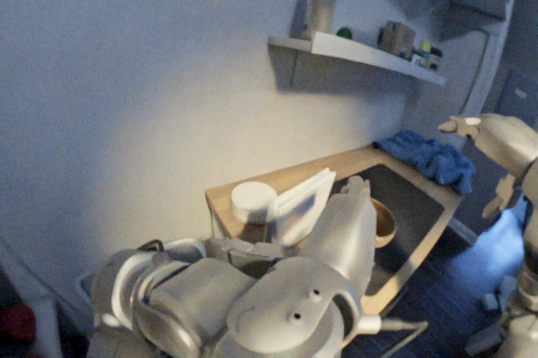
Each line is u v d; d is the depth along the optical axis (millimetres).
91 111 274
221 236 539
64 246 349
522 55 907
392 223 367
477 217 1641
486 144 172
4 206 215
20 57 147
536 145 122
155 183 428
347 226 124
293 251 146
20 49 140
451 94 819
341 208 142
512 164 143
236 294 92
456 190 697
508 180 164
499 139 152
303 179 610
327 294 83
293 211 328
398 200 584
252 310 73
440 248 1646
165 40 286
